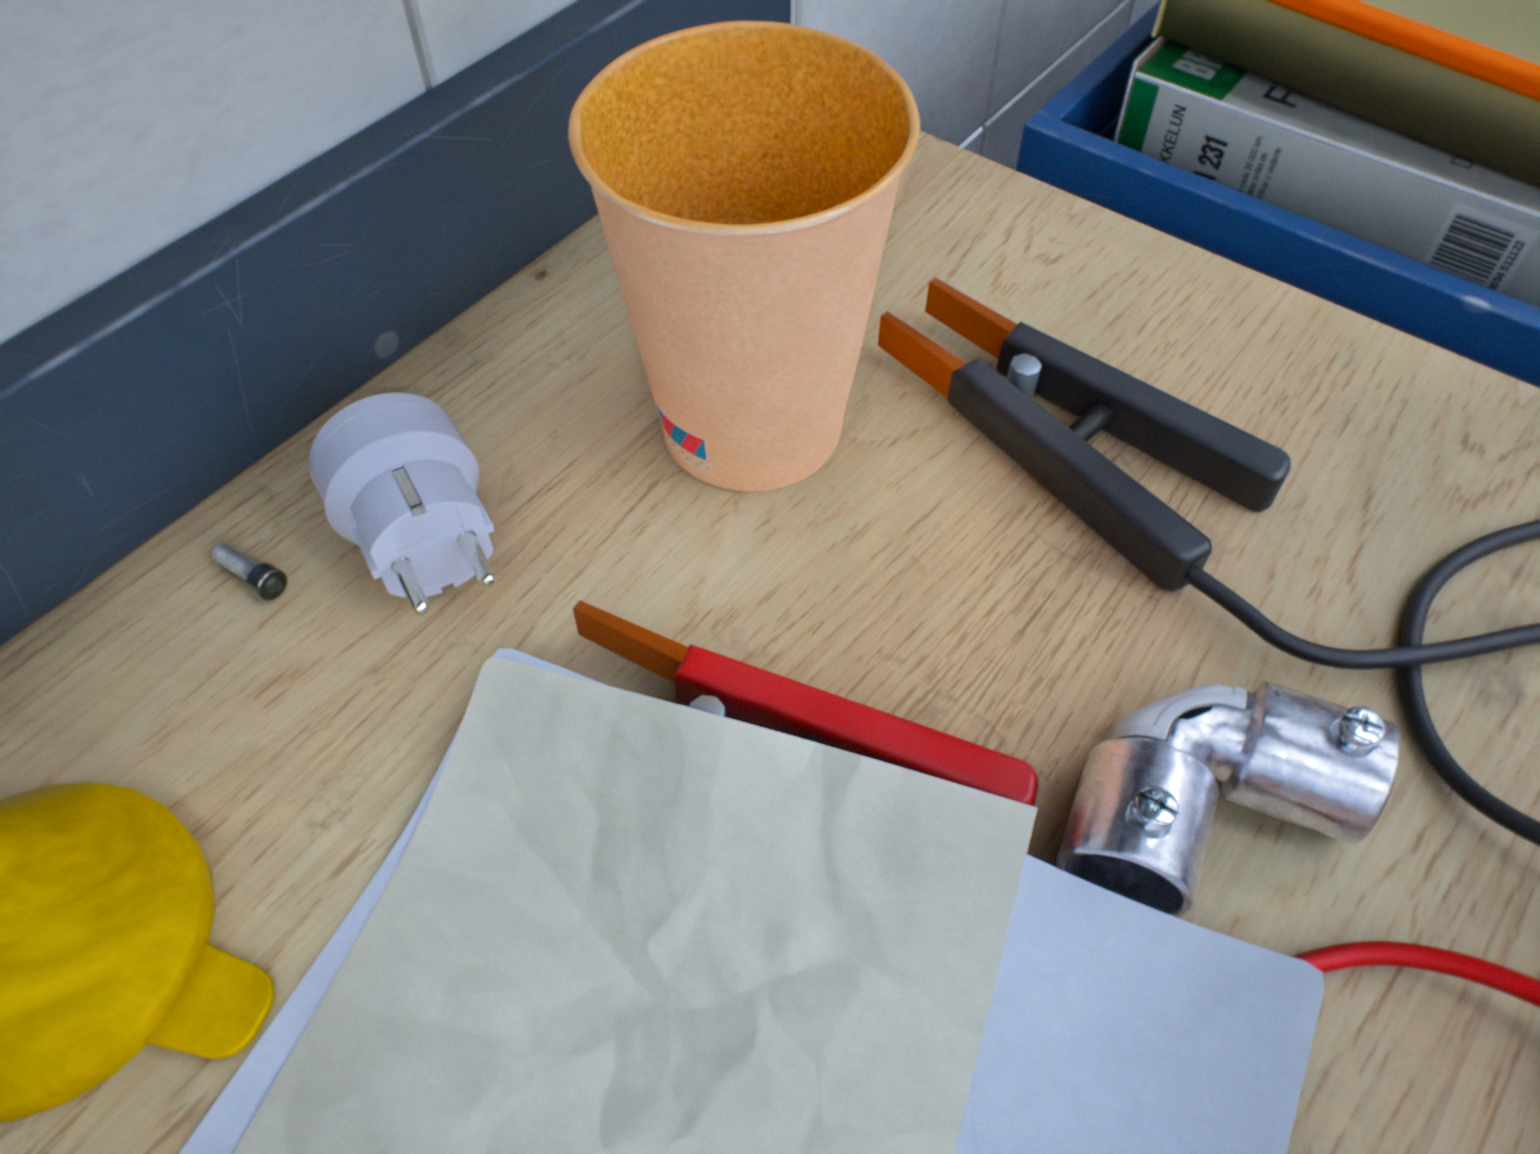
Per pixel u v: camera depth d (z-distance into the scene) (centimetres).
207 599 35.1
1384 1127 26.4
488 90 38.4
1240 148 51.2
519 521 36.8
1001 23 70.0
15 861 25.9
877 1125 25.9
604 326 42.0
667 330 31.7
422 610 31.8
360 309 38.4
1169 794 26.9
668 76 33.0
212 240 33.9
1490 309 46.1
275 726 32.5
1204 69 51.8
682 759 29.5
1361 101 48.6
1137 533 34.5
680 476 37.8
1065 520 36.7
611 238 30.6
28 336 31.5
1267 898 29.5
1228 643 34.0
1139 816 26.7
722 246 28.2
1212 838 30.5
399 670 33.6
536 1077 26.9
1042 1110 25.8
